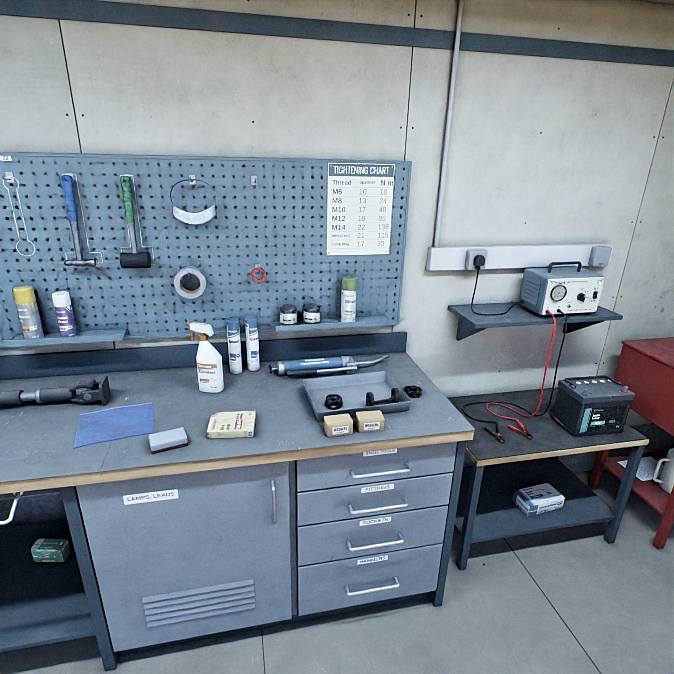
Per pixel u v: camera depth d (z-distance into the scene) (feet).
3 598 5.677
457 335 7.366
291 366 6.304
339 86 5.702
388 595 6.073
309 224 6.148
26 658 5.607
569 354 8.050
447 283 7.026
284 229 6.101
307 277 6.411
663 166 7.089
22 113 5.112
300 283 6.421
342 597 5.898
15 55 4.914
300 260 6.301
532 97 6.266
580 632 6.077
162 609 5.311
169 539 4.983
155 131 5.453
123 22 4.994
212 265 6.071
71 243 5.610
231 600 5.504
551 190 6.832
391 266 6.621
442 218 6.624
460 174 6.443
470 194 6.583
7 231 5.416
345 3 5.392
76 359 6.165
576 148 6.674
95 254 5.714
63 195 5.404
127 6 4.951
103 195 5.494
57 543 6.193
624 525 7.881
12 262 5.548
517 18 5.857
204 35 5.210
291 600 5.813
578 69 6.261
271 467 4.925
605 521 7.958
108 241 5.692
